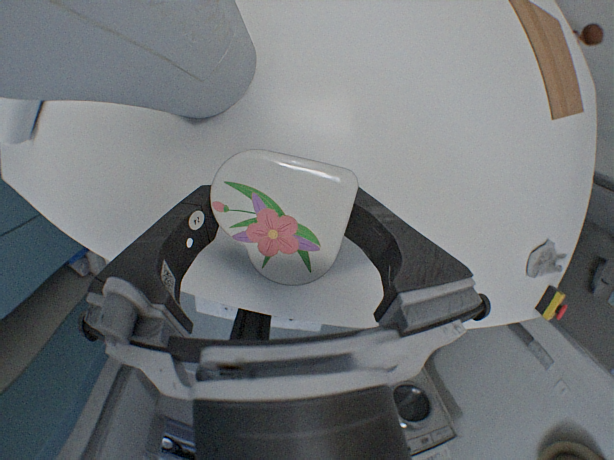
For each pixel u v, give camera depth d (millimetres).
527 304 268
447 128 139
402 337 60
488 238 183
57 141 86
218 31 50
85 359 364
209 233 105
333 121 131
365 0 97
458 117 136
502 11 87
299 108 125
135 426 671
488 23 99
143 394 1054
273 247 108
